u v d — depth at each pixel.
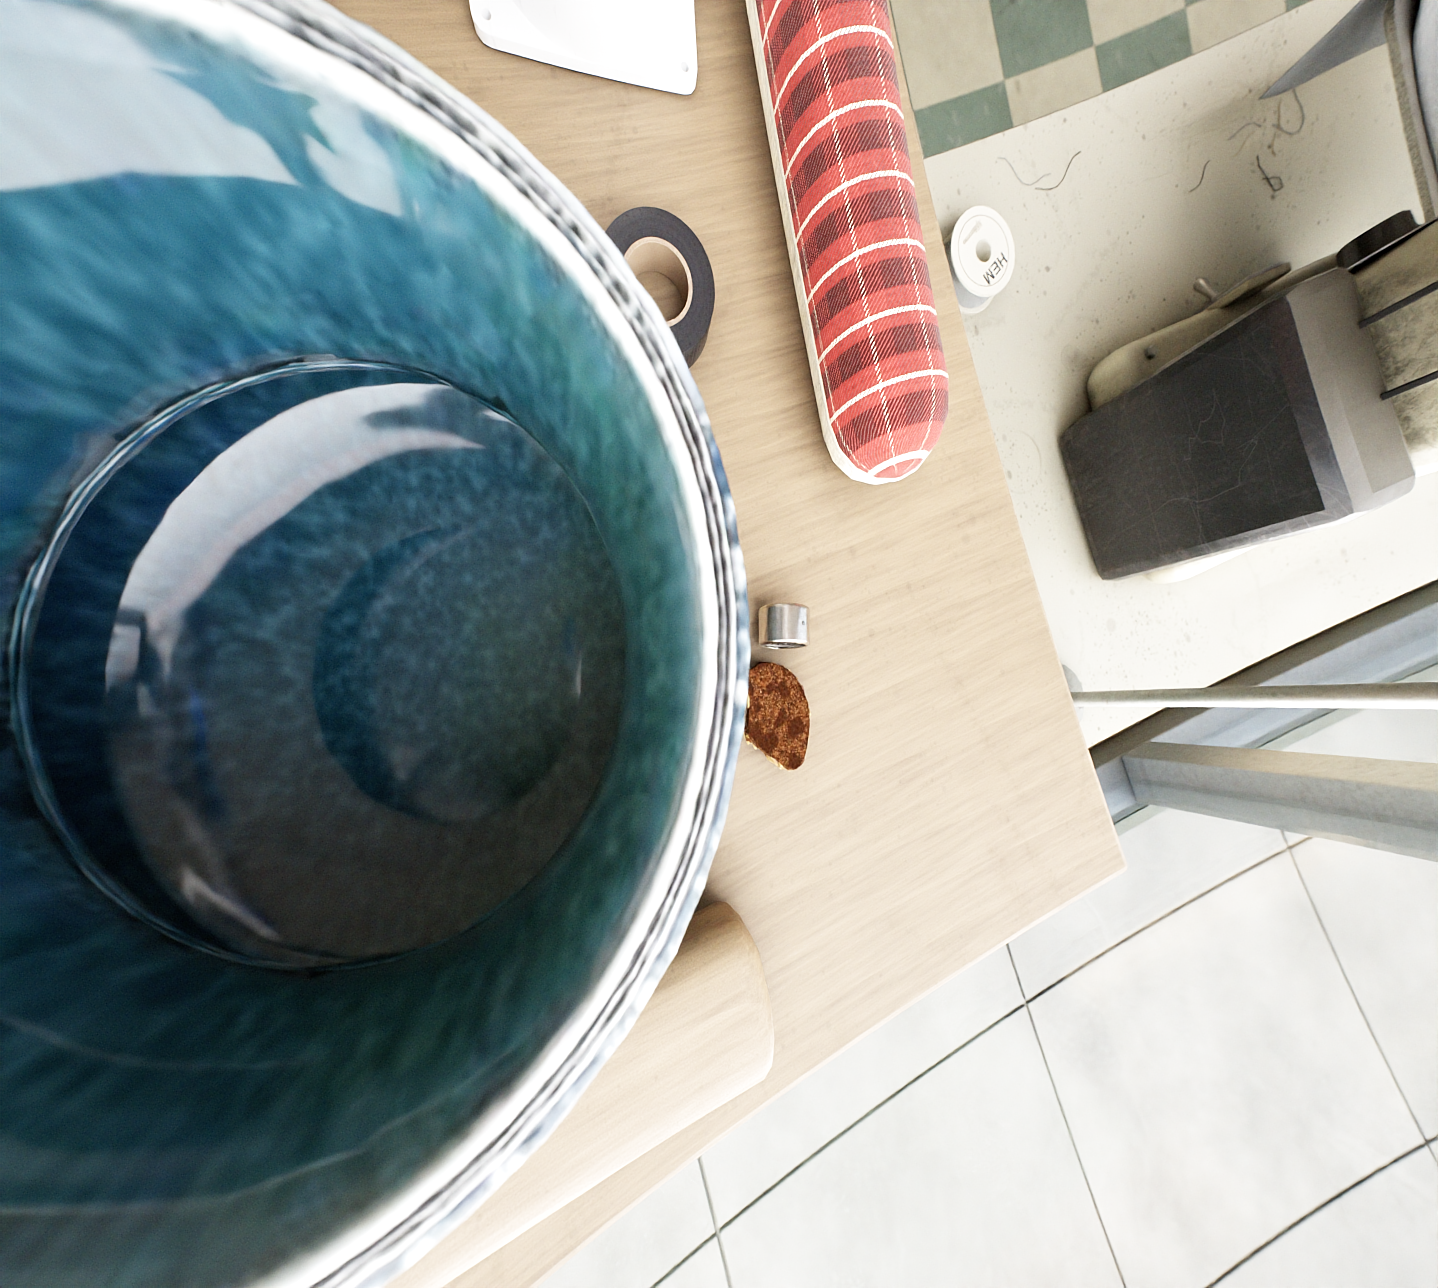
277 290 0.157
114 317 0.149
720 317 0.322
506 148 0.137
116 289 0.146
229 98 0.131
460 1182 0.118
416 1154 0.118
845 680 0.322
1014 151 0.554
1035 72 1.544
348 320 0.167
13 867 0.148
